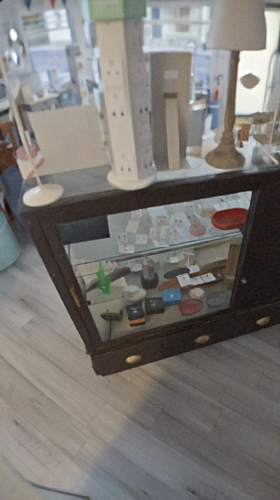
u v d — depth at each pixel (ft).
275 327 6.676
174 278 5.912
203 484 4.407
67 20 12.918
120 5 1.843
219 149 3.367
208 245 6.871
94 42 2.162
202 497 4.263
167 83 2.734
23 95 11.734
